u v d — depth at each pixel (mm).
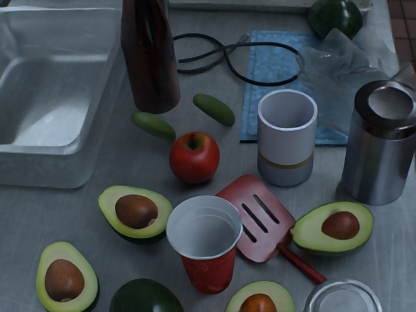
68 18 912
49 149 691
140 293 576
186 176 740
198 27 1007
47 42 949
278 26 993
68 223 740
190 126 843
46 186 774
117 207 688
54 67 959
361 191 714
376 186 695
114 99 870
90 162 772
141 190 716
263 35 971
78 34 930
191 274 623
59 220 744
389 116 632
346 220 651
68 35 934
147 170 792
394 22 2460
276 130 682
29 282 683
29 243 722
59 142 838
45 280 626
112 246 712
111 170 797
